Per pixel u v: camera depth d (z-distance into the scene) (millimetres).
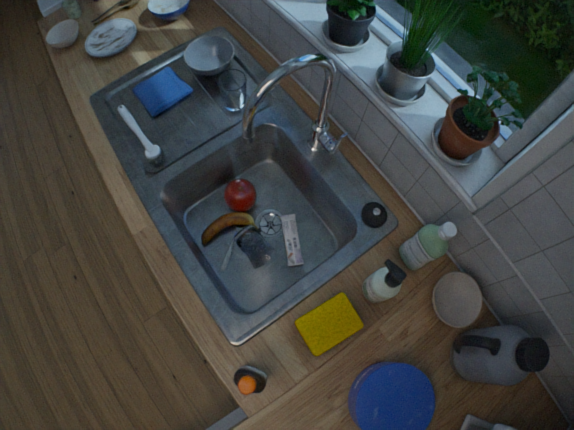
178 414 1435
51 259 1652
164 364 1514
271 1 840
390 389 635
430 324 766
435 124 691
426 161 712
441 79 749
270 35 957
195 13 1092
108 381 1462
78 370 1465
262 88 560
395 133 752
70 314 1560
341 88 827
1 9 2420
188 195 971
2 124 1944
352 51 774
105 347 1519
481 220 658
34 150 1880
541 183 479
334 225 975
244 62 1009
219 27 1062
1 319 1511
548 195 477
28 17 2351
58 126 1946
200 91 971
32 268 1626
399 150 775
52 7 1123
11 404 1357
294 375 716
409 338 753
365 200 866
